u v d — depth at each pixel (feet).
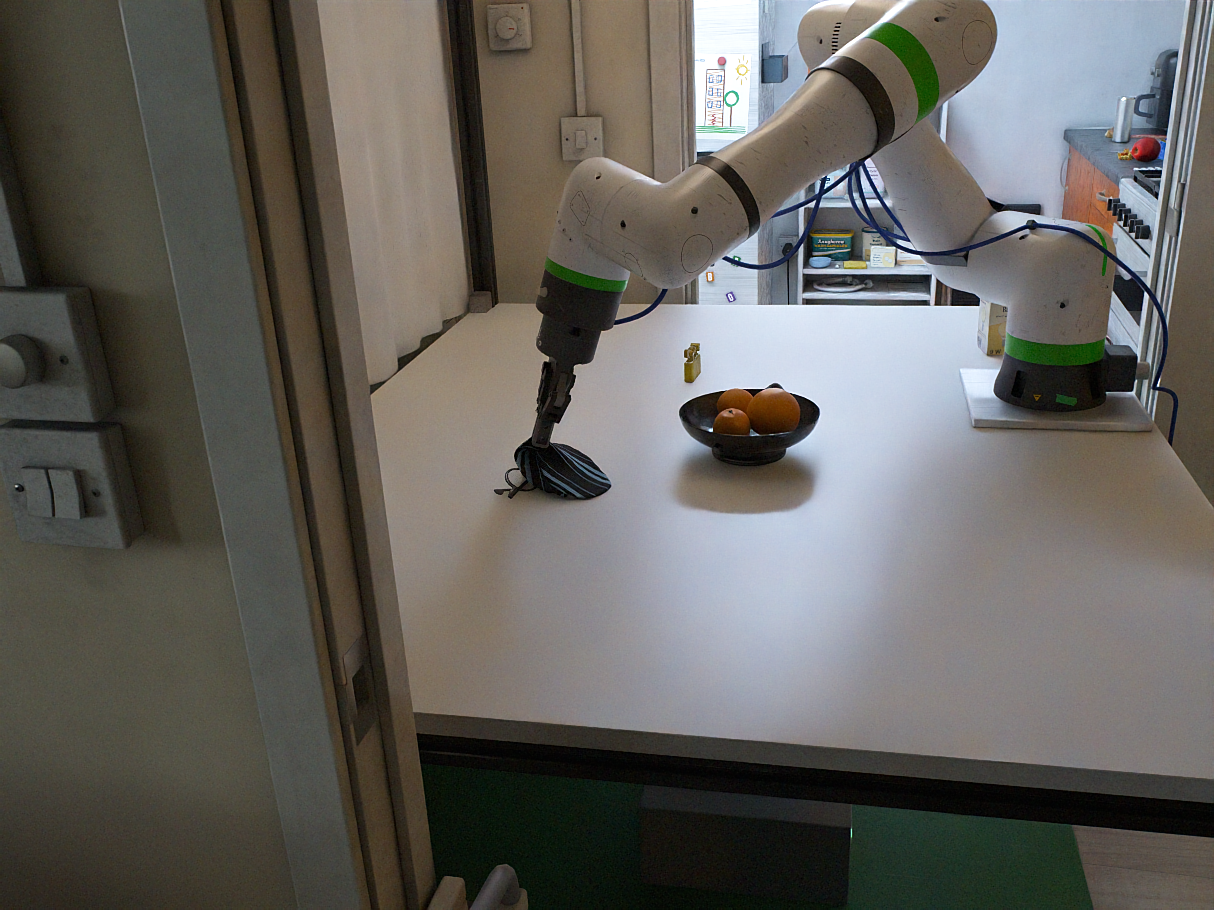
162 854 2.951
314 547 2.452
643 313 4.522
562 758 3.282
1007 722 3.076
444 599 3.866
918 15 4.191
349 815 2.688
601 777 3.250
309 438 2.373
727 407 5.006
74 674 2.770
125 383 2.400
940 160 5.167
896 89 4.116
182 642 2.647
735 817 5.203
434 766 6.396
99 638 2.704
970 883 5.371
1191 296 6.778
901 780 3.047
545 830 5.856
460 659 3.504
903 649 3.440
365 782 2.721
